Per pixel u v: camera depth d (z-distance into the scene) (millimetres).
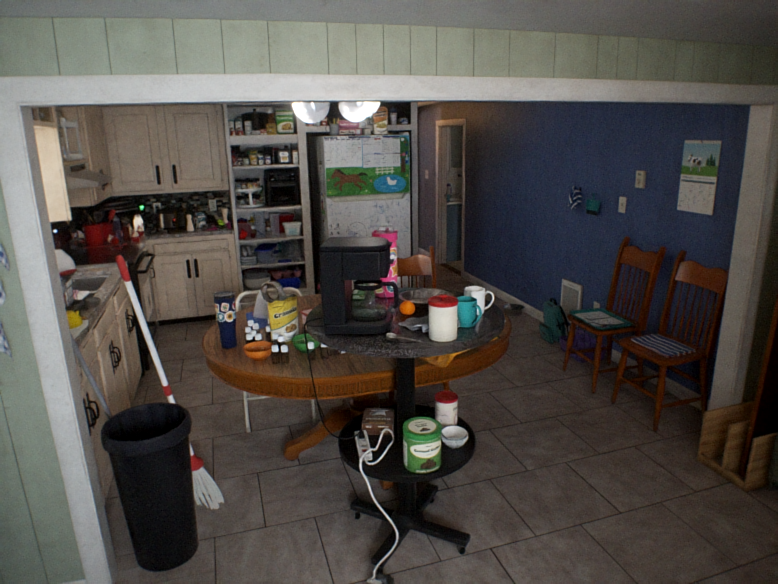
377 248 1868
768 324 2939
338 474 2959
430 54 2032
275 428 3443
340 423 3107
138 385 4077
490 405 3680
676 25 2013
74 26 1676
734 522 2496
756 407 2708
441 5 1680
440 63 2051
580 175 4517
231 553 2395
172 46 1773
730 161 3159
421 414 2555
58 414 1936
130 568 2309
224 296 2622
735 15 1826
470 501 2715
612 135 4099
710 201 3308
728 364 2976
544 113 4913
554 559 2321
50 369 1892
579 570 2256
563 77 2215
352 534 2504
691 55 2371
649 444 3163
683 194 3502
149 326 4305
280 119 5241
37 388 1907
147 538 2232
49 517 2031
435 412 2417
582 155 4465
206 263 5311
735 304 2898
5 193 1718
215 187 5464
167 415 2409
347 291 1976
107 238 4857
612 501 2681
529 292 5474
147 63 1764
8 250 1775
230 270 5397
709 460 2905
